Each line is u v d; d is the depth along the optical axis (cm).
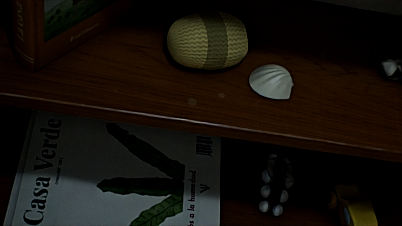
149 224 94.7
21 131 100.2
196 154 103.4
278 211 99.8
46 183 94.9
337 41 81.8
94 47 72.9
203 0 80.9
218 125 70.4
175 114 69.9
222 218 99.0
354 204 98.7
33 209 92.2
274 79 73.7
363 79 79.0
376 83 79.1
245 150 107.1
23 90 67.6
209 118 70.6
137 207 95.8
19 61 69.2
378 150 73.4
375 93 78.1
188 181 100.2
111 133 102.3
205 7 80.3
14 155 97.6
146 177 99.1
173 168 101.0
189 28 70.8
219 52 71.3
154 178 99.3
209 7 80.5
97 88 69.7
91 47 72.8
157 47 74.9
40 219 91.6
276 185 104.5
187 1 80.2
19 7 63.0
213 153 104.2
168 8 78.8
